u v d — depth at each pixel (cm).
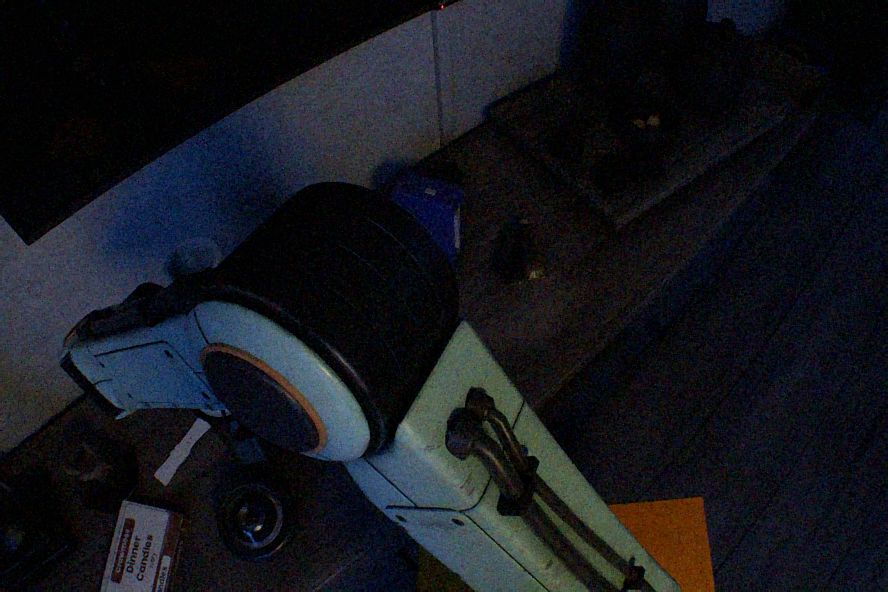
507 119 94.2
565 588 17.2
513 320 77.1
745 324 136.0
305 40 60.6
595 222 86.1
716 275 137.6
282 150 76.9
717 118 92.8
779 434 118.4
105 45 44.8
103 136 50.5
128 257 69.0
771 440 117.8
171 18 47.9
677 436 121.0
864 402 120.0
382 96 83.4
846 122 181.4
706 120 92.5
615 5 81.0
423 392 14.8
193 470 66.9
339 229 14.3
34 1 37.3
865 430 115.8
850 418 118.2
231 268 13.4
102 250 65.3
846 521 104.1
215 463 67.4
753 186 89.3
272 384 12.8
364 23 64.6
